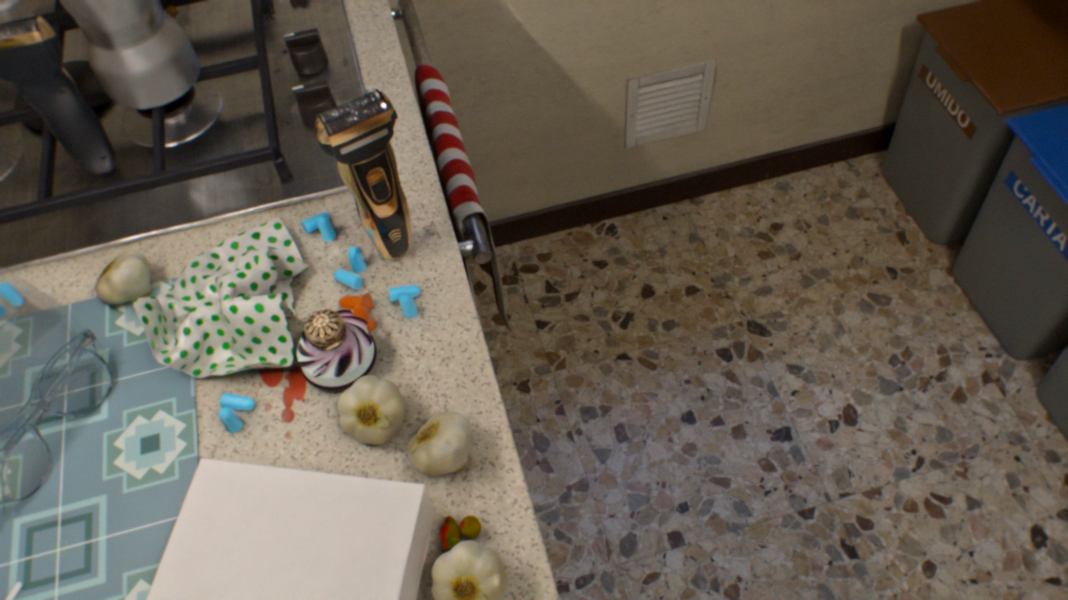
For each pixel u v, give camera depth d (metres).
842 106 1.809
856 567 1.425
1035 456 1.519
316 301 0.693
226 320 0.636
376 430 0.598
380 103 0.590
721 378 1.641
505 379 1.664
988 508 1.470
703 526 1.478
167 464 0.614
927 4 1.635
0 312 0.697
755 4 1.520
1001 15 1.578
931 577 1.409
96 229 0.742
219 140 0.797
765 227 1.845
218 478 0.552
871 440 1.553
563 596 1.423
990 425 1.557
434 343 0.664
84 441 0.628
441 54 1.422
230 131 0.803
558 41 1.467
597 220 1.873
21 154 0.800
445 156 1.034
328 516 0.535
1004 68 1.496
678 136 1.744
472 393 0.638
